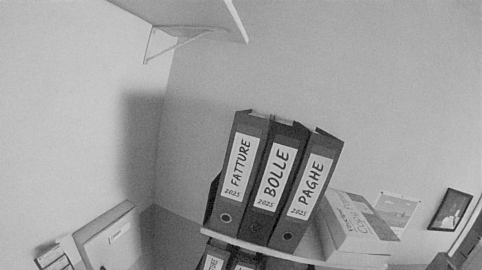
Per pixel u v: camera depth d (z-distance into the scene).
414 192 0.530
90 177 0.423
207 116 0.688
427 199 0.512
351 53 0.526
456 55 0.367
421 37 0.420
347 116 0.569
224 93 0.658
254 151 0.365
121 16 0.368
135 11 0.380
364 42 0.504
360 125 0.562
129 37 0.430
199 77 0.670
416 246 0.546
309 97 0.591
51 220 0.280
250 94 0.637
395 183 0.553
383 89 0.516
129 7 0.351
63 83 0.280
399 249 0.576
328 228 0.440
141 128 0.626
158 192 0.816
